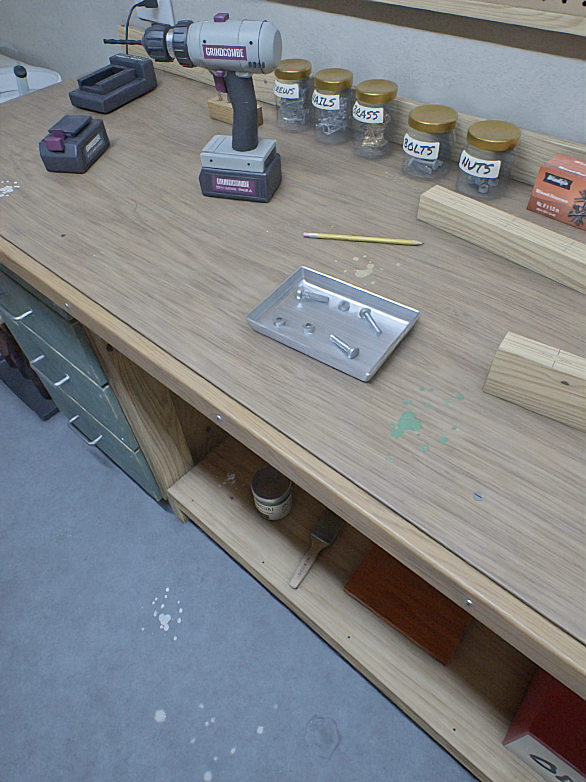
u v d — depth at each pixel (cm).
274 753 108.8
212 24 66.0
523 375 49.6
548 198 72.9
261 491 115.5
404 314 60.5
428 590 107.9
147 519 145.4
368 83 83.5
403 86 86.8
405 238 72.6
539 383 49.1
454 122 76.9
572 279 63.2
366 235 73.5
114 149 95.3
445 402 53.2
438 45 79.2
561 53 69.4
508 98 77.0
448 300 63.6
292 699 115.1
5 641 125.8
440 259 69.1
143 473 125.7
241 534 120.0
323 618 107.1
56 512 148.1
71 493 152.0
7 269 94.9
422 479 47.5
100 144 93.0
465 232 70.8
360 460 49.2
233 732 111.6
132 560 137.8
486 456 48.8
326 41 91.3
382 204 78.8
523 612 39.7
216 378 56.9
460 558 42.9
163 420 114.0
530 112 76.2
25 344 128.7
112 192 84.9
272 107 104.7
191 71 115.4
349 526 120.1
